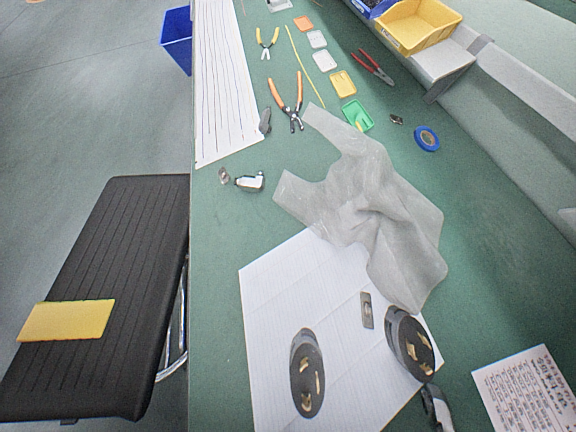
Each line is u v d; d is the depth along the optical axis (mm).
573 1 347
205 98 641
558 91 348
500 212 443
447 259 393
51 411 378
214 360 317
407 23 536
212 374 309
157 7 2220
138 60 1678
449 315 347
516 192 468
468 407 290
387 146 540
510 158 495
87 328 440
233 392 299
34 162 1143
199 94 651
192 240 413
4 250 895
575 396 296
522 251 401
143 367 398
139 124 1296
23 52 1746
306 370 276
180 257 503
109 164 1134
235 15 942
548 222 431
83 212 987
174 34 1537
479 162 512
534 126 436
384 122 586
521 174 480
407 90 662
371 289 367
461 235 417
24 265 863
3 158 1158
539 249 402
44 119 1321
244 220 435
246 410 289
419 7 551
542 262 390
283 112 609
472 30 460
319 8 991
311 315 347
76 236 927
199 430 279
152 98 1428
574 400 293
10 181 1079
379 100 636
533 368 311
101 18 2083
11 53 1738
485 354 320
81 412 377
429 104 626
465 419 284
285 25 893
